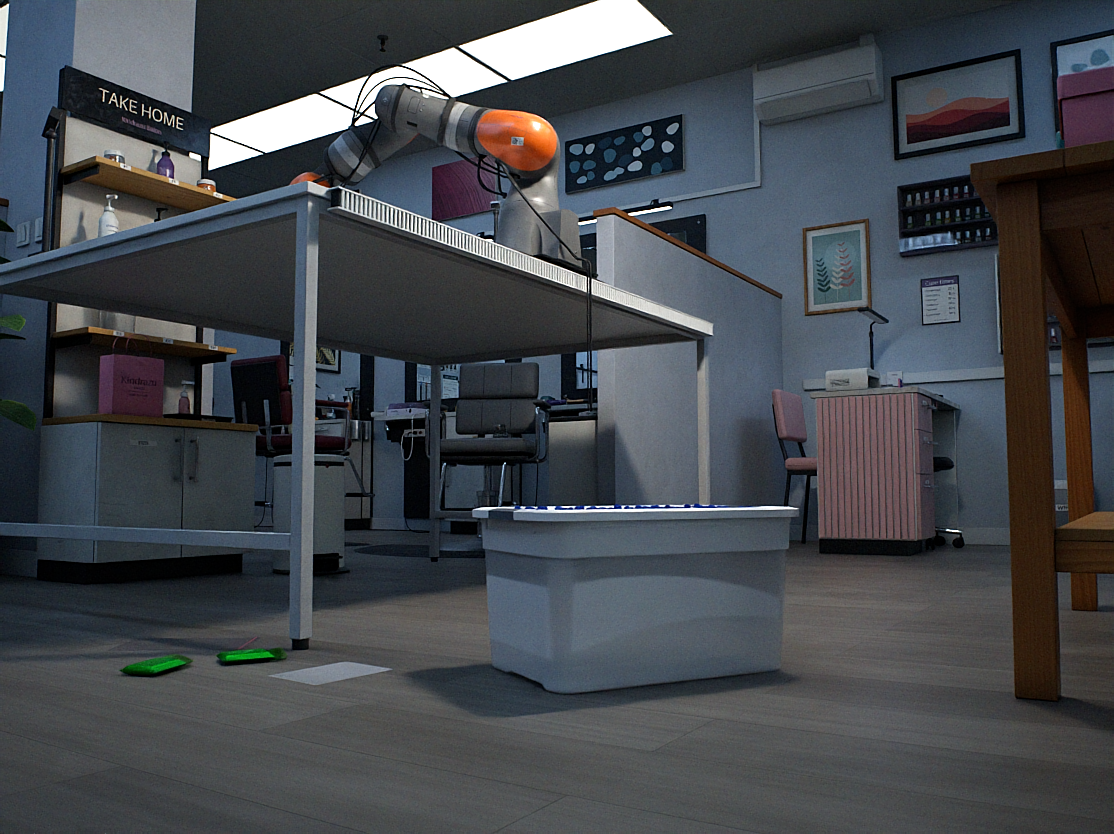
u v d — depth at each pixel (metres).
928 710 1.240
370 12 5.249
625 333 3.412
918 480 4.176
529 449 4.722
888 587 2.831
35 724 1.166
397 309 2.949
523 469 6.695
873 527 4.267
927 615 2.188
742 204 5.914
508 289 2.664
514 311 2.990
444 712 1.246
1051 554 1.292
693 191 6.105
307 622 1.752
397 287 2.632
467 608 2.368
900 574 3.267
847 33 5.498
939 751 1.043
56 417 3.097
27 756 1.023
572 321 3.169
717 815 0.843
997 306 5.002
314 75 6.047
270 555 4.359
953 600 2.481
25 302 3.367
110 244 2.153
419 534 6.533
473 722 1.192
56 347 3.189
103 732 1.131
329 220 1.872
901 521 4.202
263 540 1.805
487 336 3.469
